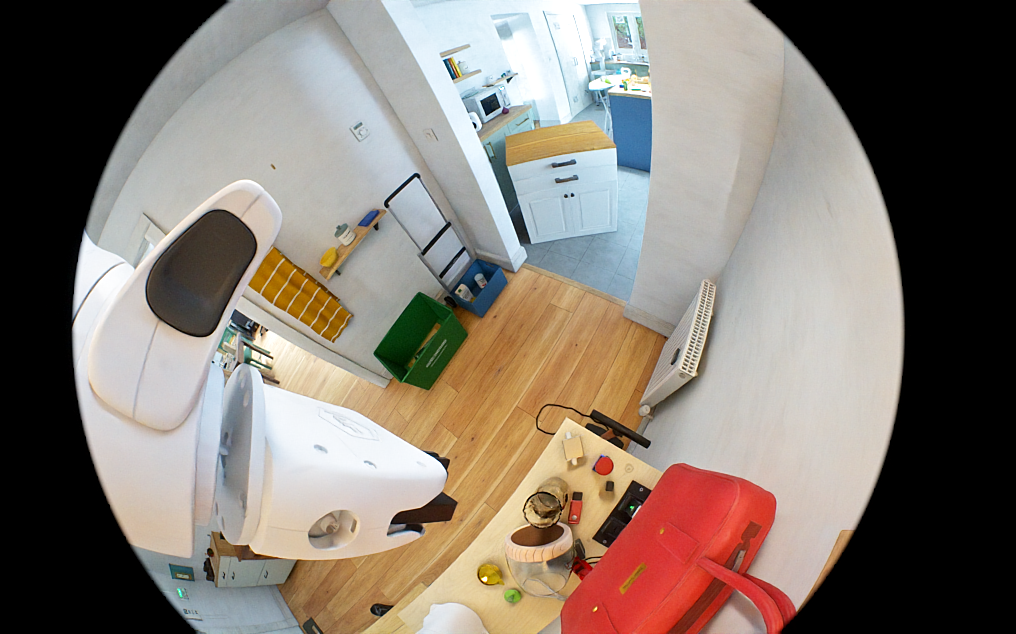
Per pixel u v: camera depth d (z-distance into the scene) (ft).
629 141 6.185
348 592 3.692
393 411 5.922
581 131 4.596
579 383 4.719
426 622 1.086
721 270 2.383
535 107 10.860
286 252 3.230
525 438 4.600
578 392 4.647
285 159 2.475
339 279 4.285
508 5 4.122
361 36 1.767
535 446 4.461
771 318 0.887
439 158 4.184
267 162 2.261
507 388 5.209
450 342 5.694
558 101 9.120
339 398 6.818
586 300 5.470
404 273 5.477
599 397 4.449
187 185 1.300
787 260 0.747
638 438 2.227
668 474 0.822
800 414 0.405
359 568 4.058
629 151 6.534
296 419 0.247
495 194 4.788
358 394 6.598
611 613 0.387
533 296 6.021
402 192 4.497
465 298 6.180
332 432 0.282
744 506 0.316
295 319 3.821
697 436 1.425
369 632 2.031
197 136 1.035
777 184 0.820
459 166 4.124
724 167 1.396
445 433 5.204
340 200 3.607
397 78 2.588
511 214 7.779
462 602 1.349
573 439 1.725
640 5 0.532
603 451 1.677
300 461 0.178
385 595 3.546
